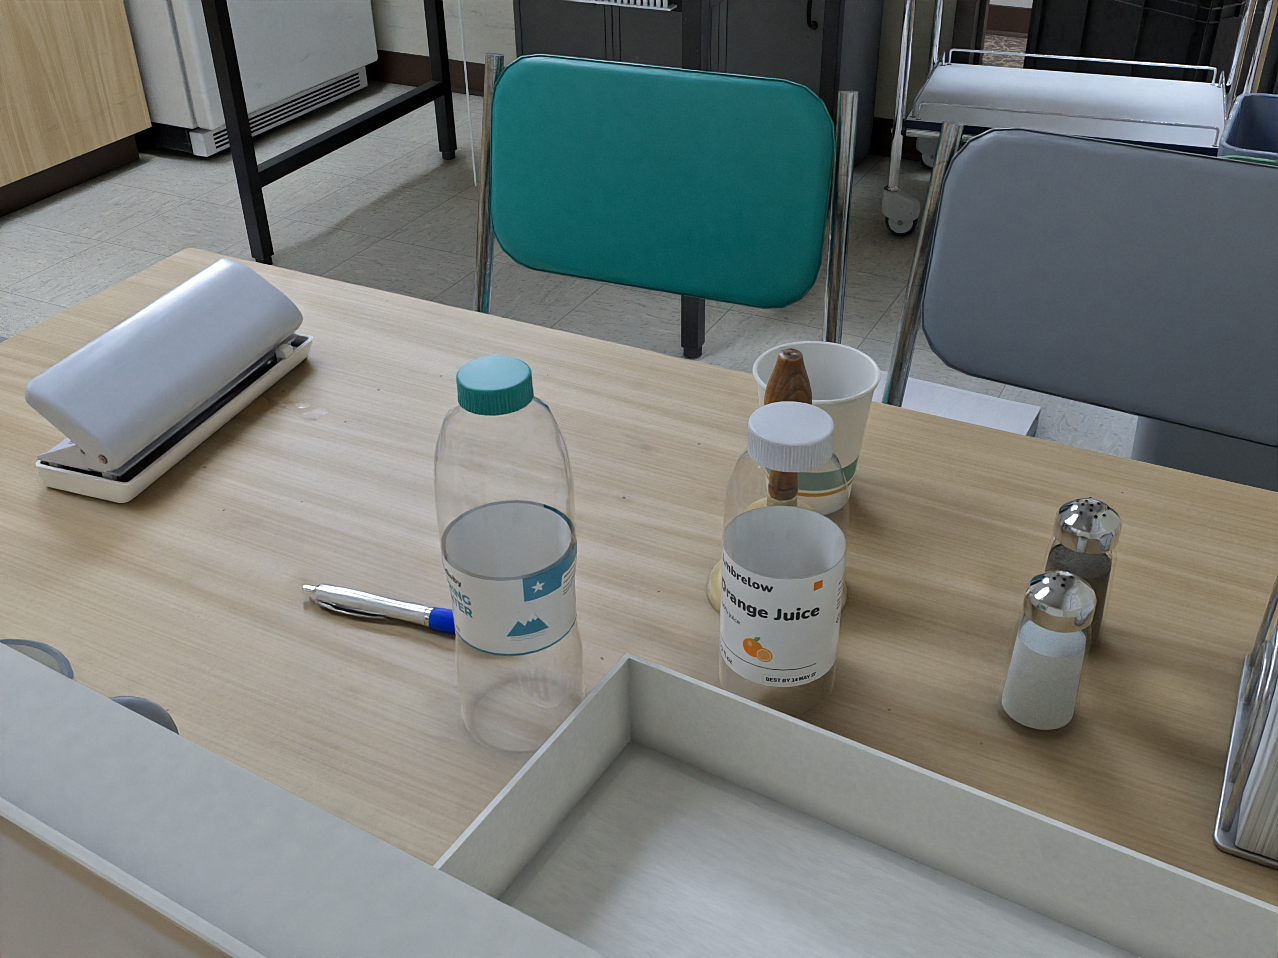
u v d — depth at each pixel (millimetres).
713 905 564
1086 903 540
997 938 547
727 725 605
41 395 812
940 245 1239
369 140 3694
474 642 611
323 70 3787
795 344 820
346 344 1026
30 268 2972
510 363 565
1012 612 735
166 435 871
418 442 899
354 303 1089
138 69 3415
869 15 3238
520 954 151
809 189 1331
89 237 3122
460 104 3965
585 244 1452
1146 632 718
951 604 741
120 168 3528
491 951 151
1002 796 619
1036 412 2257
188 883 163
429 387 965
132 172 3500
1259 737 564
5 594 763
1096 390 1207
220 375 905
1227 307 1125
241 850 165
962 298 1242
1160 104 2960
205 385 892
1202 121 2853
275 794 171
